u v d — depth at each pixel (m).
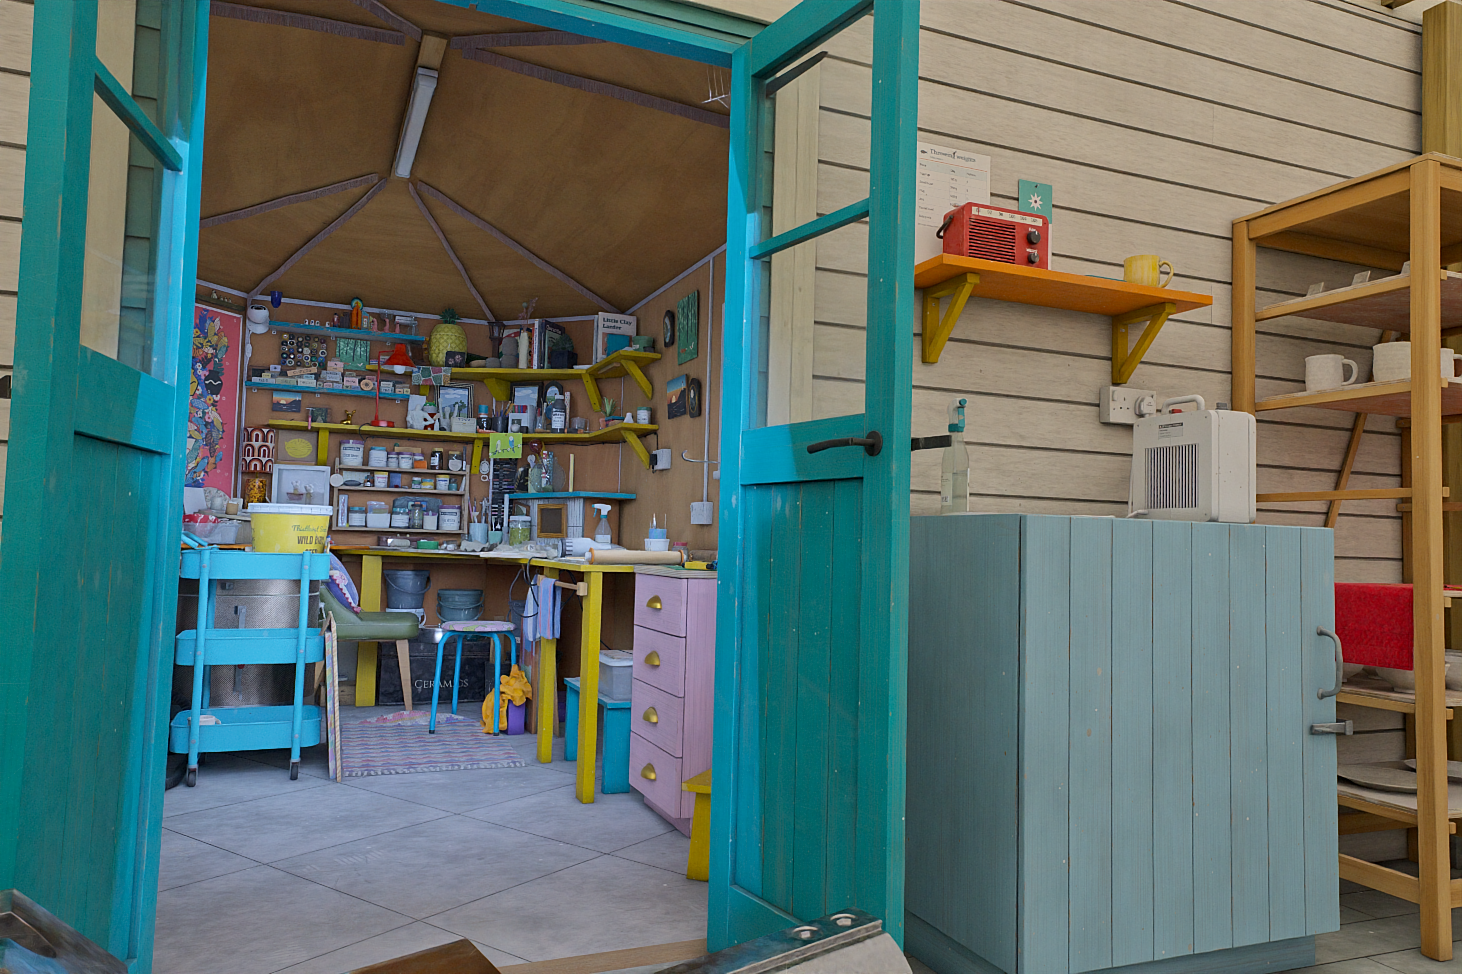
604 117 3.298
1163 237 2.610
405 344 5.246
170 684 1.677
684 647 2.838
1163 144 2.622
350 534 5.208
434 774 3.511
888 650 1.625
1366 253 2.857
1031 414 2.422
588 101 3.230
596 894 2.368
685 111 3.056
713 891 2.019
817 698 1.794
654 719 2.973
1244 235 2.665
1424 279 2.234
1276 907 1.977
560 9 2.009
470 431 5.257
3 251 1.634
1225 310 2.684
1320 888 2.026
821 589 1.801
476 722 4.421
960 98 2.379
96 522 1.380
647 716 2.988
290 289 5.063
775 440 1.924
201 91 1.719
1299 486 2.763
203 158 3.656
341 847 2.677
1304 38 2.842
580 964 1.965
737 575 2.011
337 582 4.379
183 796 3.154
